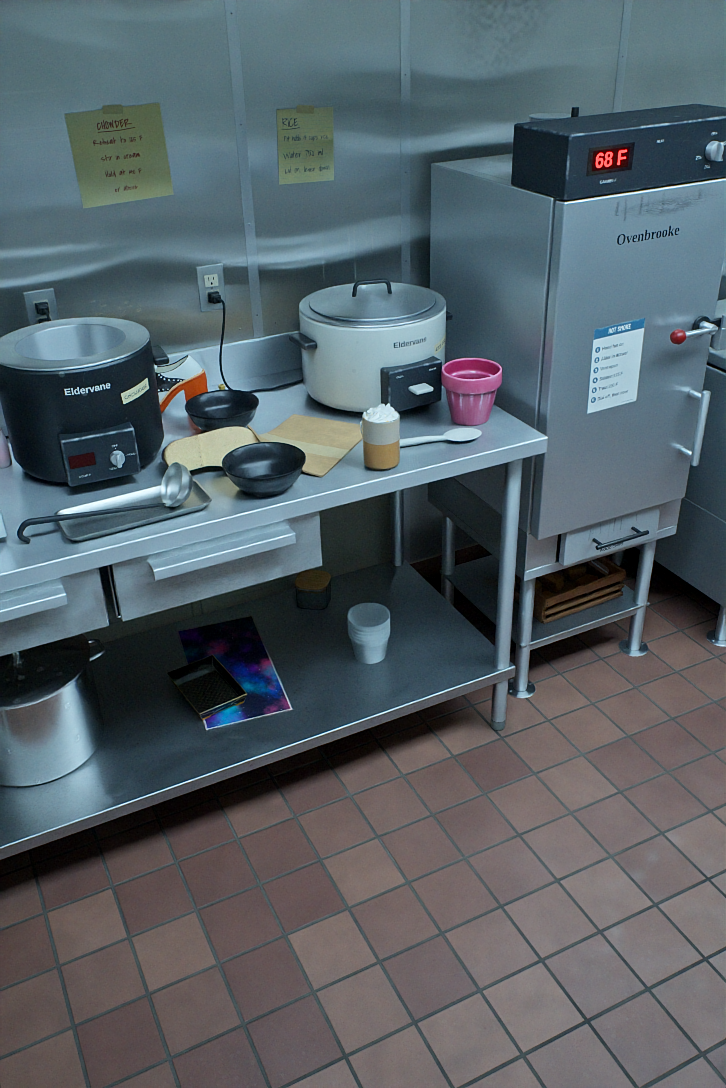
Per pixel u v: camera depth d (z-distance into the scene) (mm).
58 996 2028
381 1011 1977
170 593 1965
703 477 2830
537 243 2153
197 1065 1892
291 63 2288
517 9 2475
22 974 2076
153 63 2157
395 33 2364
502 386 2427
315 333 2272
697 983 2011
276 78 2288
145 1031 1955
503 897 2208
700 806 2428
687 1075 1848
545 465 2353
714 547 2862
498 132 2606
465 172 2347
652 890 2213
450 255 2496
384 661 2615
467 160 2490
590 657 2958
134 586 1920
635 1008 1967
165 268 2374
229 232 2404
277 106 2318
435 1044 1913
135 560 1894
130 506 1972
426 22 2386
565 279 2126
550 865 2282
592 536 2563
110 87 2140
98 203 2236
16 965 2095
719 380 2680
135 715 2455
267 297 2526
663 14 2667
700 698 2780
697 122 2092
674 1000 1980
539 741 2646
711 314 2370
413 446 2189
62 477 2028
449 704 2789
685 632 3054
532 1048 1901
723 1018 1944
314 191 2453
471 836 2365
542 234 2129
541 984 2018
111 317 2370
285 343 2593
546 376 2250
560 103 2650
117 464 1987
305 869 2293
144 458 2087
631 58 2684
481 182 2290
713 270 2307
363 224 2553
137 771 2282
